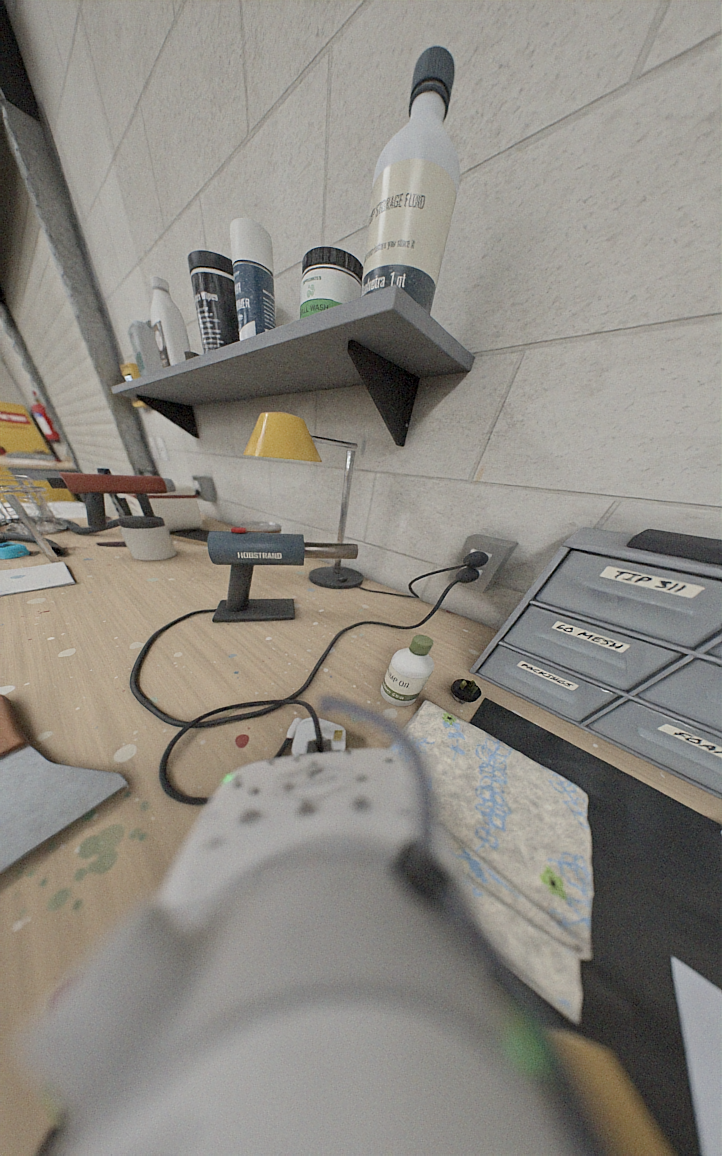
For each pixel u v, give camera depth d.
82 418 1.869
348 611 0.534
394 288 0.246
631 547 0.250
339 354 0.370
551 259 0.297
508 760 0.263
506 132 0.282
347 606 0.552
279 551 0.394
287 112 0.398
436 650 0.442
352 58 0.332
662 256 0.254
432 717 0.301
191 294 0.694
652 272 0.261
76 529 0.794
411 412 0.460
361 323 0.285
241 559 0.392
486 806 0.225
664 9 0.211
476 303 0.352
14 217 1.199
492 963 0.053
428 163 0.245
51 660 0.345
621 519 0.348
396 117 0.329
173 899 0.070
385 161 0.253
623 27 0.224
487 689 0.370
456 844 0.202
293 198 0.442
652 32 0.217
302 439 0.367
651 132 0.234
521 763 0.262
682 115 0.223
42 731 0.261
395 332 0.296
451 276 0.356
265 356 0.404
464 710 0.333
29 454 3.036
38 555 0.643
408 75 0.309
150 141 0.579
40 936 0.154
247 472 0.870
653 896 0.193
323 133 0.381
